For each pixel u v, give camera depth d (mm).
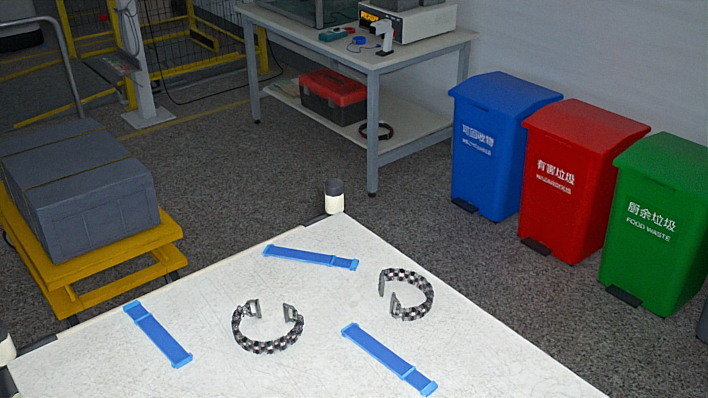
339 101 3295
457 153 3013
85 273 2227
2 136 3784
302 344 720
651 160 2302
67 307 2255
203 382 674
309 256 851
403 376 676
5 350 698
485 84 2874
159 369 690
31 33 4998
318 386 670
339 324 747
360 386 669
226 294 792
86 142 2477
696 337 2373
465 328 741
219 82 4479
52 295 2309
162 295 791
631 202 2359
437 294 792
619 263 2509
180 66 4431
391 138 3266
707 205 2142
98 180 2234
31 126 3896
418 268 835
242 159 3540
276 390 665
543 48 2944
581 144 2434
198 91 4345
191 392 663
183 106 4139
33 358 704
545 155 2597
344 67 4216
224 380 677
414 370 684
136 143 3704
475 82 2900
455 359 701
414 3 3002
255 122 3917
